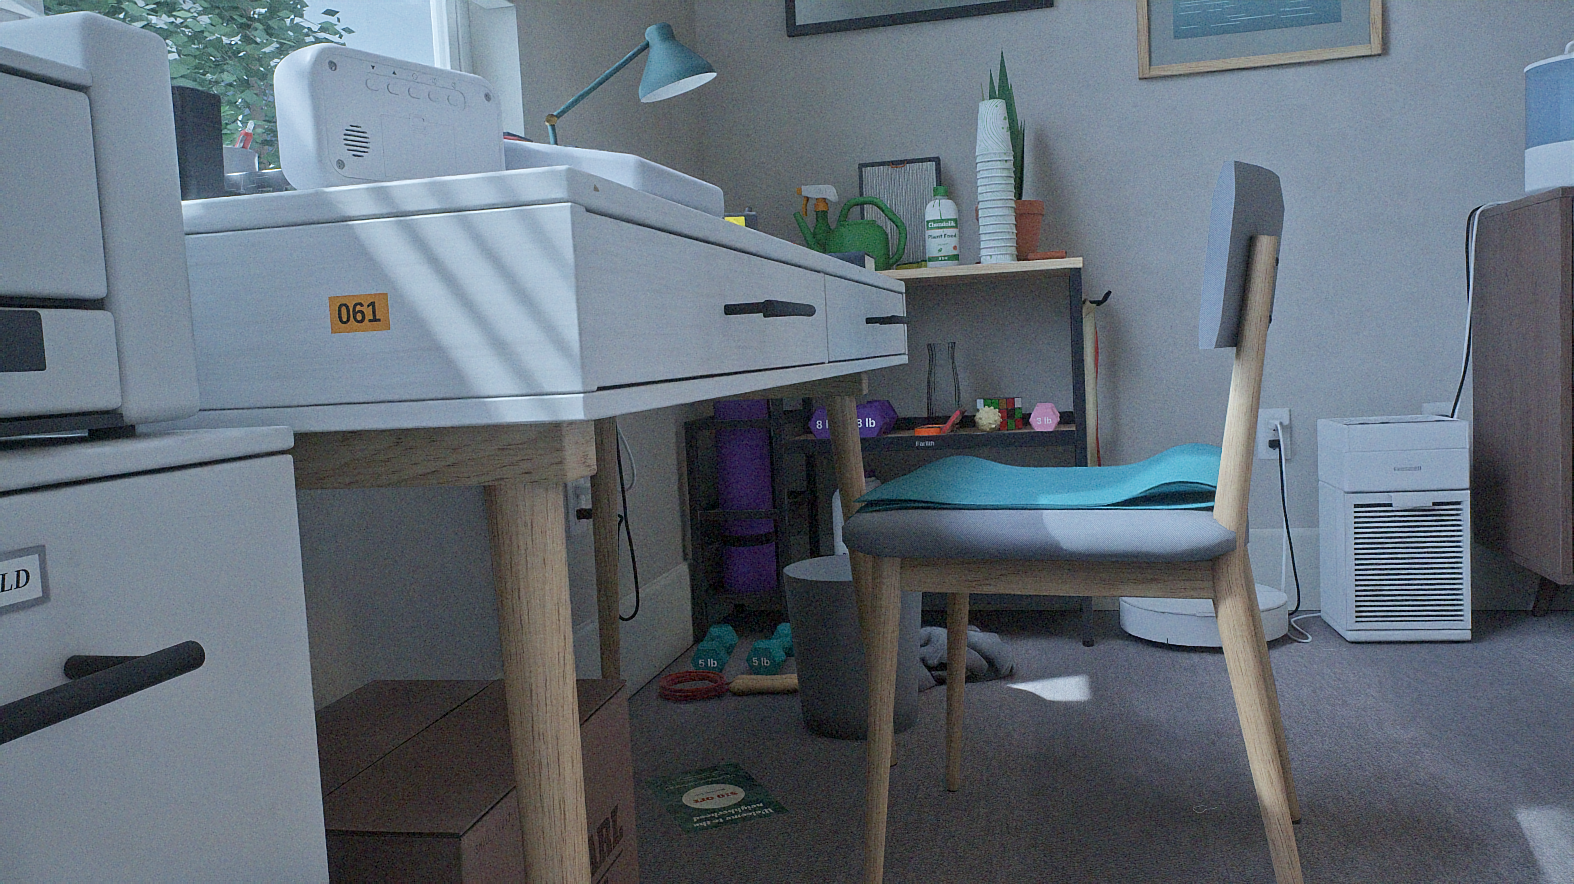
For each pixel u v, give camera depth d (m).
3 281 0.473
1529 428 2.204
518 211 0.569
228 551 0.540
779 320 0.981
